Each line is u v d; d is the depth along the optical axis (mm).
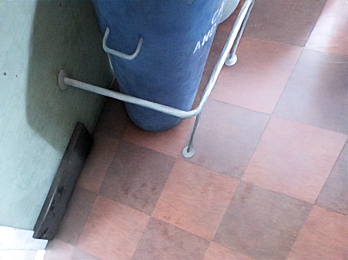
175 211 701
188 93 570
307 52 625
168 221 705
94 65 632
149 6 331
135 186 734
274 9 648
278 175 634
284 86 636
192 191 690
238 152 661
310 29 625
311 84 620
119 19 366
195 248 683
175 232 699
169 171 708
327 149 607
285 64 637
